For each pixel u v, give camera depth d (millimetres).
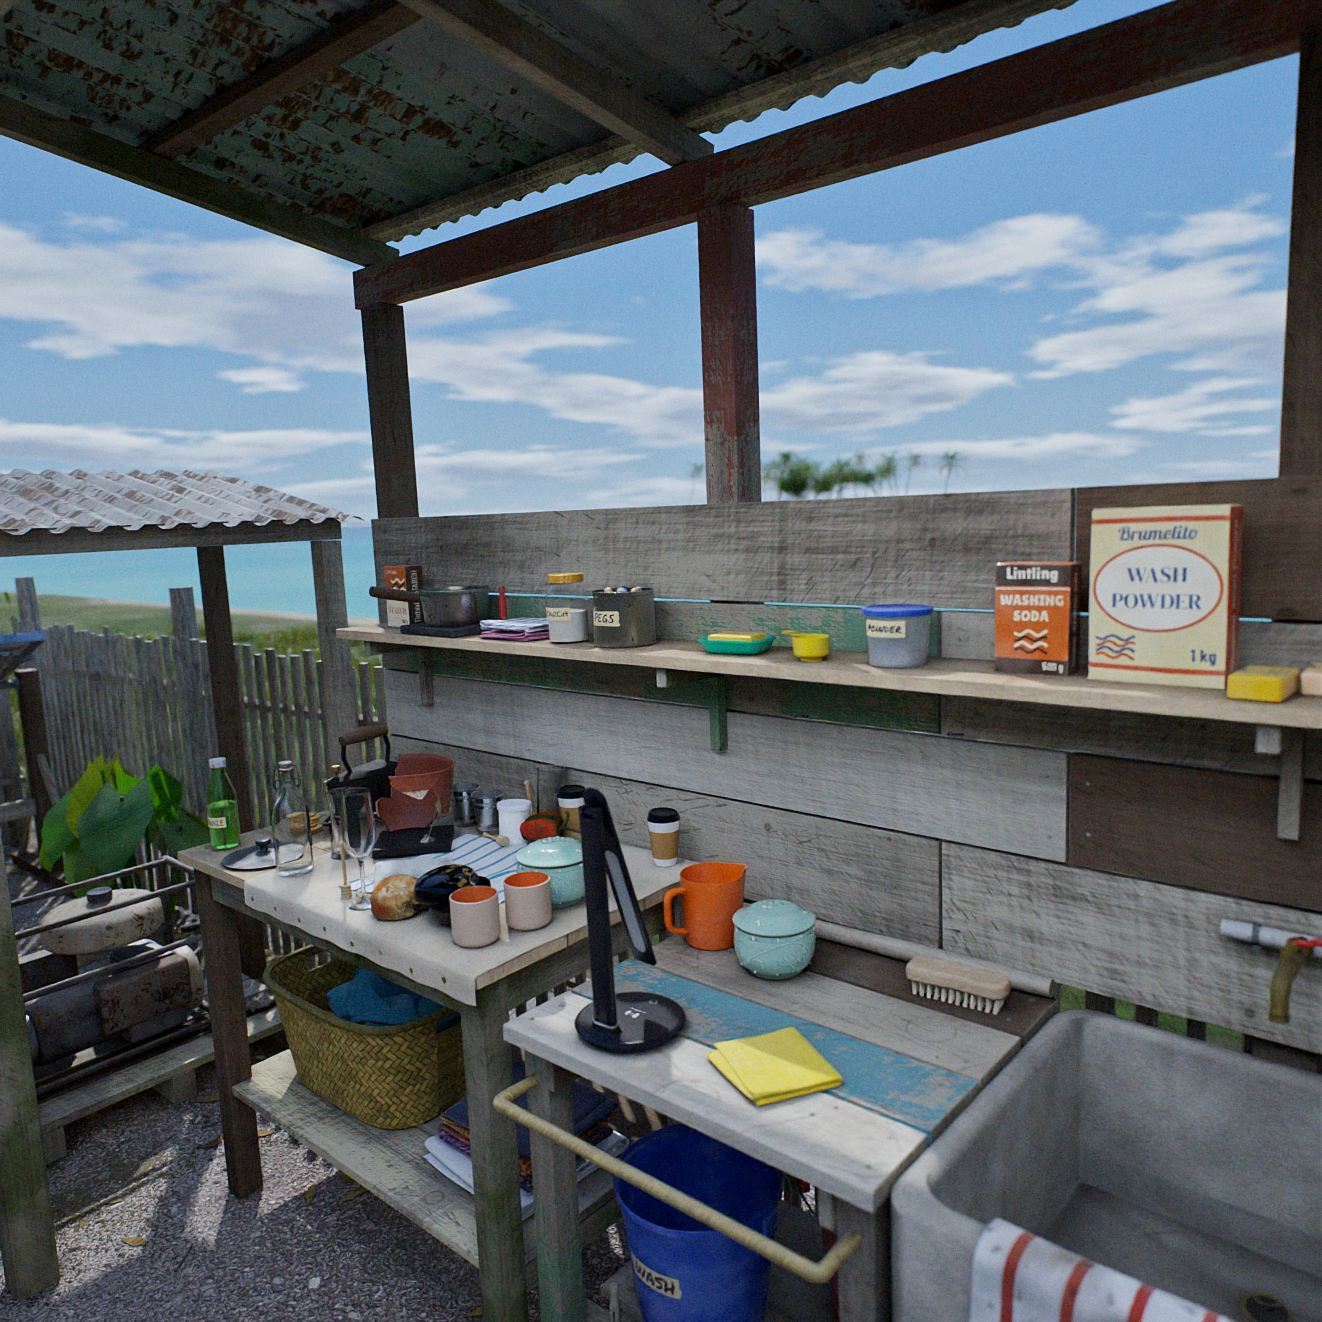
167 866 4222
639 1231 1575
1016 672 1492
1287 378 1328
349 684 2930
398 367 2624
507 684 2412
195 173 2253
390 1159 2052
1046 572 1446
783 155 1776
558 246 2154
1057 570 1436
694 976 1731
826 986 1677
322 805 3319
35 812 4544
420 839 2198
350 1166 2035
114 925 2716
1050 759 1578
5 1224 2085
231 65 1913
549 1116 1595
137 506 2648
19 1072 2070
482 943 1676
